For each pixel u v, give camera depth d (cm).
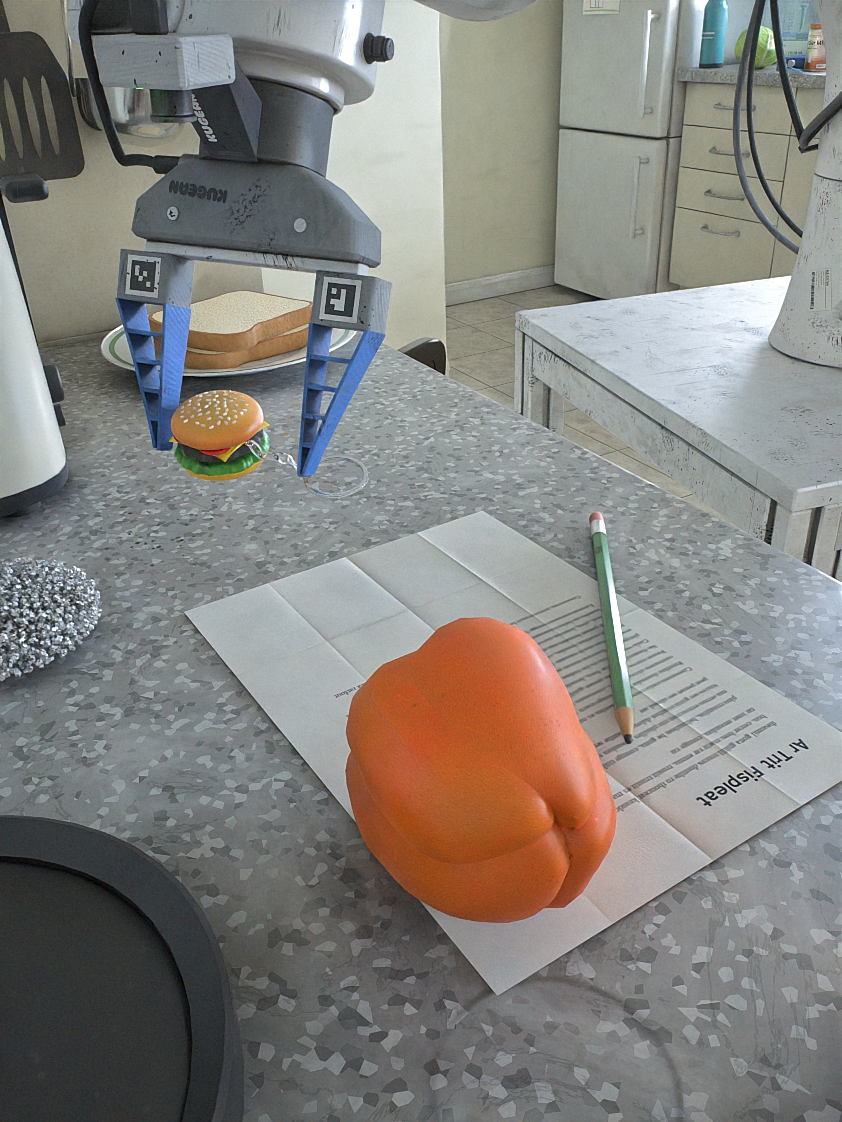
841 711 36.2
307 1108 23.9
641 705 36.8
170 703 38.2
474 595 44.1
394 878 27.7
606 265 397.3
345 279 40.5
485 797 24.4
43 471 52.7
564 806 24.7
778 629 41.0
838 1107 23.4
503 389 327.3
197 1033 23.9
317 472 56.6
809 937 27.6
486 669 26.7
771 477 62.3
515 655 27.3
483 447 58.9
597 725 35.9
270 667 39.9
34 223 76.2
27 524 52.2
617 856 30.4
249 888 30.0
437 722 25.9
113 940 26.5
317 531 50.3
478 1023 25.7
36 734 36.8
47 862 29.2
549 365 92.2
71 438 62.7
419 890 26.2
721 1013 25.7
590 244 402.2
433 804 24.6
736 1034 25.2
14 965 26.0
